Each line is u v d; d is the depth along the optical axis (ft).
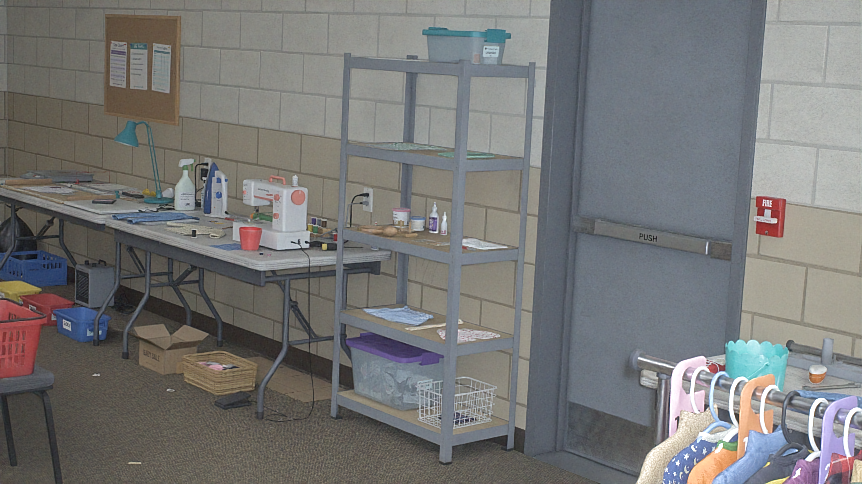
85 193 25.367
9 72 31.393
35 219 30.756
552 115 17.647
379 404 19.200
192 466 17.282
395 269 20.512
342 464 17.650
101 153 27.968
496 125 18.559
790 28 14.783
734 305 15.544
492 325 18.863
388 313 19.454
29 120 30.682
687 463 7.194
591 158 17.900
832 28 14.380
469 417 18.295
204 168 24.624
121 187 26.617
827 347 13.542
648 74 17.051
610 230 17.369
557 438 18.530
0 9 31.183
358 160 21.063
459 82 17.120
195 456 17.696
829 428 6.711
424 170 19.827
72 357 22.694
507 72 17.537
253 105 23.327
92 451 17.703
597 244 17.909
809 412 6.864
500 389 18.820
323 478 17.052
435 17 19.433
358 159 21.062
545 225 17.870
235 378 20.817
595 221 17.627
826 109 14.494
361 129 20.961
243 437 18.632
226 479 16.839
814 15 14.539
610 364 17.856
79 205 23.381
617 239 17.627
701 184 16.501
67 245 29.508
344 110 19.068
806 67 14.654
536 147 17.977
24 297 25.488
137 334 22.456
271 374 19.550
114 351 23.256
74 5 28.531
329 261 19.591
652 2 16.930
